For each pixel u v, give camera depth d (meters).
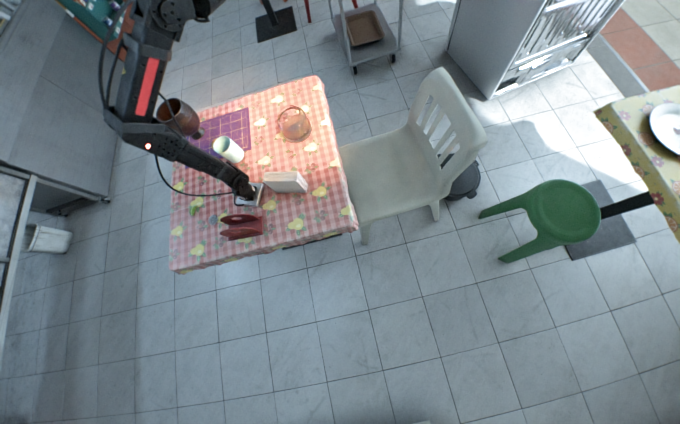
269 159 0.897
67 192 1.617
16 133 1.352
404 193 1.109
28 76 1.467
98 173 1.871
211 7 0.414
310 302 1.428
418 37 1.984
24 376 1.522
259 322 1.431
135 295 1.600
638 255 1.250
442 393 1.191
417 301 1.348
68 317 1.621
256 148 0.922
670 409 1.012
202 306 1.510
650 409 1.028
